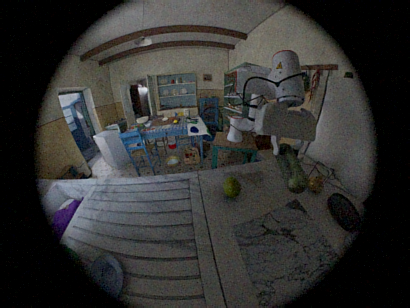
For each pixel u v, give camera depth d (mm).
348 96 171
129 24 681
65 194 292
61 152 817
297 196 272
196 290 97
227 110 2995
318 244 115
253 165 449
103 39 710
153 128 1317
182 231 221
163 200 308
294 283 66
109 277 73
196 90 3023
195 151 2128
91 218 187
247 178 380
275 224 208
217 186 353
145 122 1720
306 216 199
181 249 179
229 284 104
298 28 418
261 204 274
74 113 1868
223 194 322
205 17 913
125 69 2066
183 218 255
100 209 227
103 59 1352
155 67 2326
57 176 653
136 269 116
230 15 820
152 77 2475
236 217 248
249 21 893
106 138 1317
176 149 2327
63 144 865
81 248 94
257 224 220
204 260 154
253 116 700
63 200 264
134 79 2342
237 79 264
